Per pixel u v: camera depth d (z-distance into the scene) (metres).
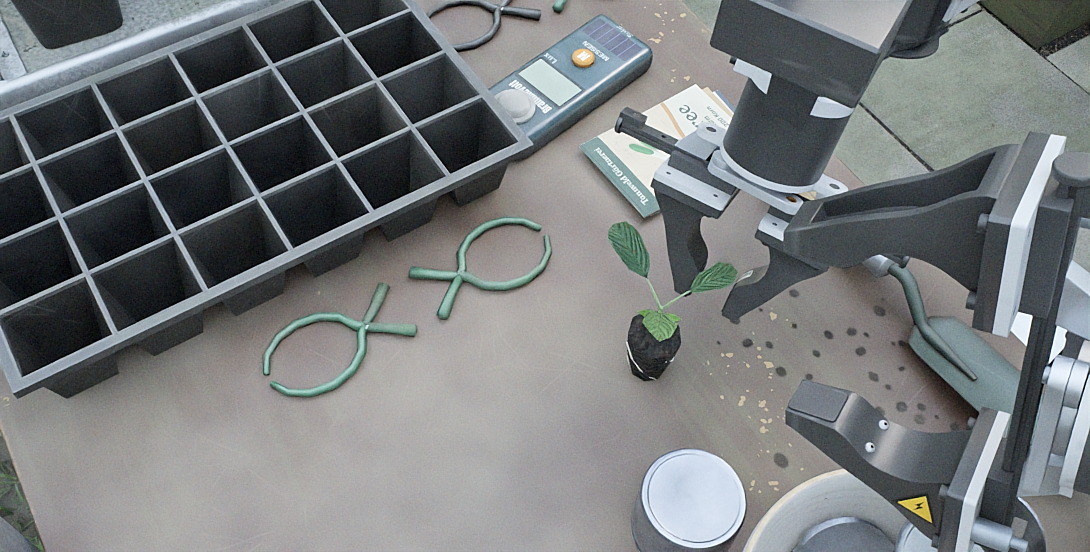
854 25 0.388
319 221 0.702
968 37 1.991
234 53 0.759
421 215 0.704
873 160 1.811
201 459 0.618
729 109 0.785
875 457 0.382
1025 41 1.992
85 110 0.722
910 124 1.860
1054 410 0.303
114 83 0.721
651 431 0.635
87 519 0.596
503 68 0.806
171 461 0.617
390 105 0.710
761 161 0.517
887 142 1.836
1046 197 0.279
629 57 0.783
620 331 0.675
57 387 0.619
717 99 0.786
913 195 0.319
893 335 0.678
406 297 0.686
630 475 0.618
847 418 0.385
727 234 0.721
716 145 0.551
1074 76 1.938
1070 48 1.980
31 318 0.621
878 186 0.325
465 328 0.673
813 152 0.511
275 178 0.723
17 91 0.747
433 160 0.682
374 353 0.661
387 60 0.778
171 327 0.636
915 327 0.671
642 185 0.733
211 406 0.638
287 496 0.606
